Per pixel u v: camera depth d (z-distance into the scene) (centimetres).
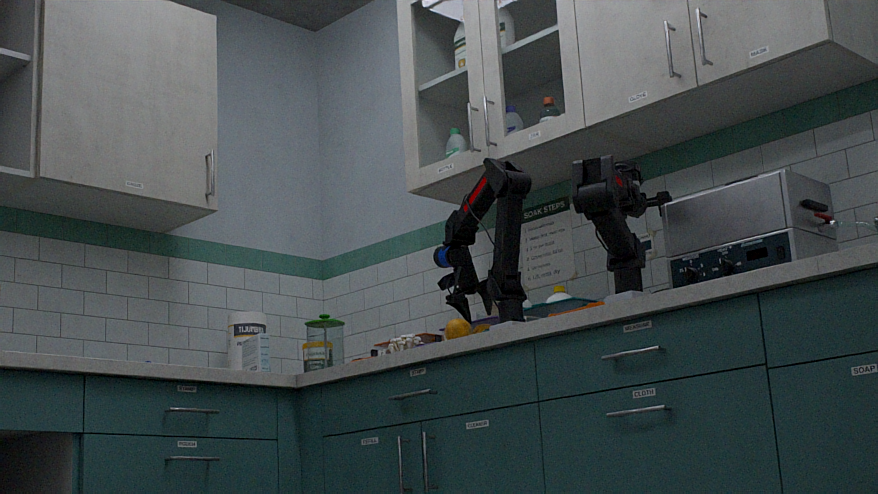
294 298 426.0
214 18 387.0
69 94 343.0
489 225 379.5
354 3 440.7
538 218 364.5
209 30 384.5
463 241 312.9
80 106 344.7
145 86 362.2
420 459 303.0
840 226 292.4
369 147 429.3
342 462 324.8
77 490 290.7
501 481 282.2
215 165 374.4
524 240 367.4
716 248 264.3
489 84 343.1
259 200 425.2
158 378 309.1
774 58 276.1
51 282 360.8
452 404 297.4
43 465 301.9
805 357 230.1
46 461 301.0
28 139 334.6
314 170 446.9
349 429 324.6
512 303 288.8
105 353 368.4
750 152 313.7
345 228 433.0
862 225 288.3
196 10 382.5
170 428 310.4
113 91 353.7
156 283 386.8
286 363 417.1
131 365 302.3
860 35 279.1
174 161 363.7
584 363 269.0
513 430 281.6
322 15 449.1
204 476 314.5
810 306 230.8
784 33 275.0
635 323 260.2
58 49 343.7
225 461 320.1
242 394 328.8
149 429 306.0
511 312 288.2
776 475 231.1
